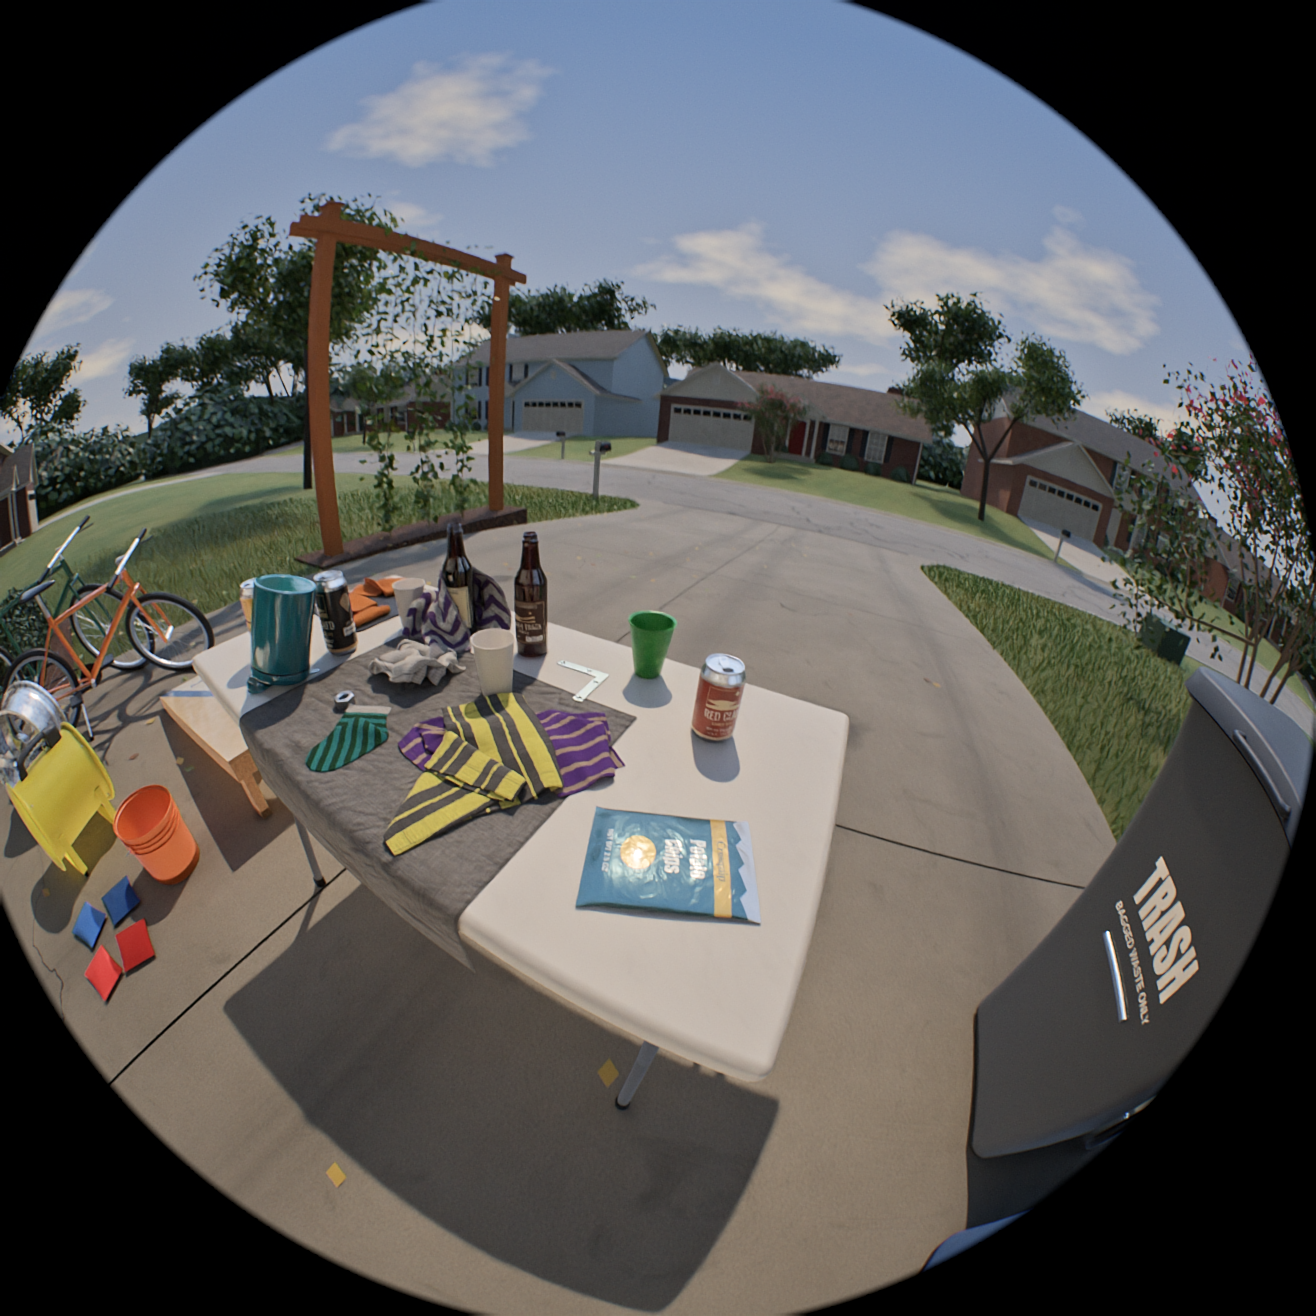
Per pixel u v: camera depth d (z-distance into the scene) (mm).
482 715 649
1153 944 323
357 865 474
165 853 818
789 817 531
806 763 626
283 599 593
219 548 3959
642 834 478
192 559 3429
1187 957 224
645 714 707
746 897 418
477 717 644
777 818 529
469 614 849
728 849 468
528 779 546
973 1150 422
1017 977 681
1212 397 1195
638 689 769
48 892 499
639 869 436
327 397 3091
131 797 840
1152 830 441
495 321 4561
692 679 813
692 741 656
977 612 4564
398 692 693
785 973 350
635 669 802
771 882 445
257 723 570
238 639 788
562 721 641
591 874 433
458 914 382
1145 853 441
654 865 442
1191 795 362
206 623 1732
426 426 4298
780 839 499
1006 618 4498
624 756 615
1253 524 1258
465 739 588
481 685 701
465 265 3872
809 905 418
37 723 738
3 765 535
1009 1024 614
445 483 11153
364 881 498
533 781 540
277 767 518
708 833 489
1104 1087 223
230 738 1126
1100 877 550
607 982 339
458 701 689
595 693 748
